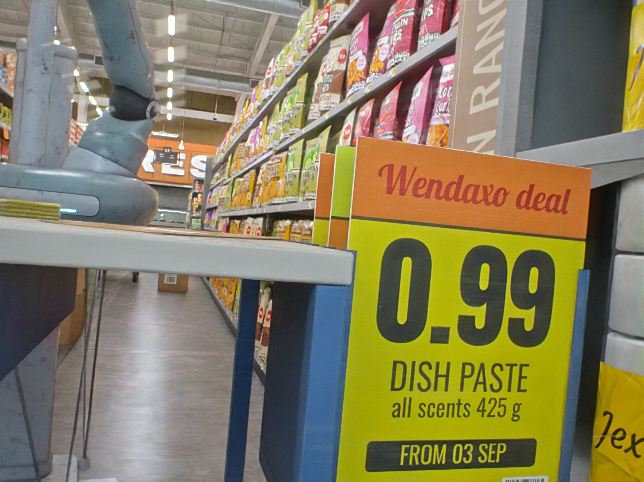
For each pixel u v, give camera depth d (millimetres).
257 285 949
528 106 892
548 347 659
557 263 659
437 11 1533
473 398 635
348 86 2255
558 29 951
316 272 490
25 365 1331
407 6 1799
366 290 597
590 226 981
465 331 630
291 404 684
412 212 608
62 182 1047
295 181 2923
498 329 641
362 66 2188
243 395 949
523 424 654
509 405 648
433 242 615
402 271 607
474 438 637
